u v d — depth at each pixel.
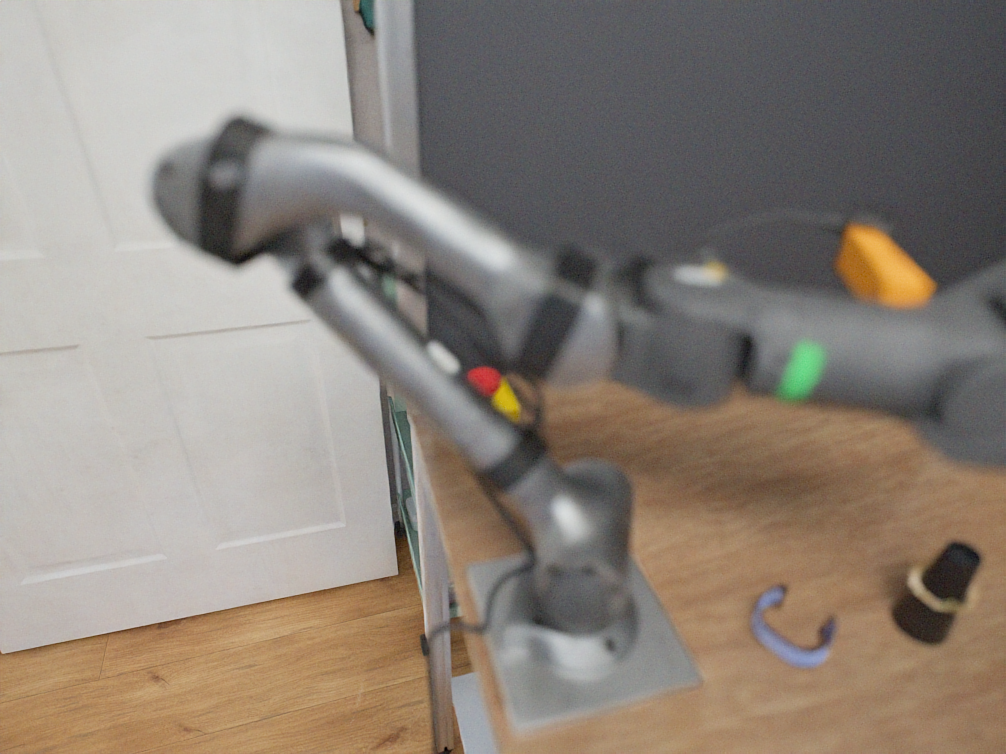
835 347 0.339
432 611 1.059
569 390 0.854
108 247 1.062
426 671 1.494
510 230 0.762
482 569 0.595
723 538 0.648
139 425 1.259
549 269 0.367
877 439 0.785
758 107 0.760
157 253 1.088
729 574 0.611
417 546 1.633
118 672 1.474
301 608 1.625
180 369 1.218
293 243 0.407
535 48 0.657
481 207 0.736
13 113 0.927
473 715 1.184
